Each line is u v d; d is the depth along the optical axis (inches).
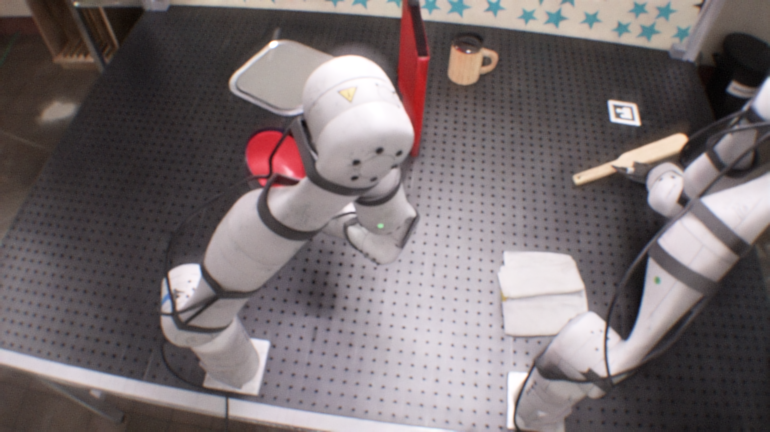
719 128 100.99
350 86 18.48
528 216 47.47
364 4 63.49
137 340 40.21
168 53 60.47
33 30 116.69
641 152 48.33
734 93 93.65
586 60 60.37
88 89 105.64
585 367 26.60
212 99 55.83
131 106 55.34
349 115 18.01
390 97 18.88
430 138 52.75
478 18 63.00
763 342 40.19
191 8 65.80
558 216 47.49
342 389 38.43
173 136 52.73
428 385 38.66
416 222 30.42
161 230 46.20
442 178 49.85
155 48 61.07
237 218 22.68
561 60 60.21
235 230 22.74
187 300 26.48
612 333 27.31
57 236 45.65
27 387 69.48
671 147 47.57
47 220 46.65
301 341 40.54
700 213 22.97
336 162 18.49
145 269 43.91
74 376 38.38
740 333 40.73
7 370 70.74
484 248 45.51
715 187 27.36
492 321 41.63
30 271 43.48
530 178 49.98
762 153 97.36
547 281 42.89
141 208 47.56
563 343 27.31
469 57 54.16
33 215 46.95
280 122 53.86
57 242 45.28
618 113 55.32
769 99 20.61
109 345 39.88
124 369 38.80
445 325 41.43
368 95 18.36
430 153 51.61
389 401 37.95
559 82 57.96
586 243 45.86
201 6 66.01
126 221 46.71
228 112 54.69
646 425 36.67
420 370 39.32
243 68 58.34
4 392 68.78
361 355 39.96
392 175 24.83
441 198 48.52
